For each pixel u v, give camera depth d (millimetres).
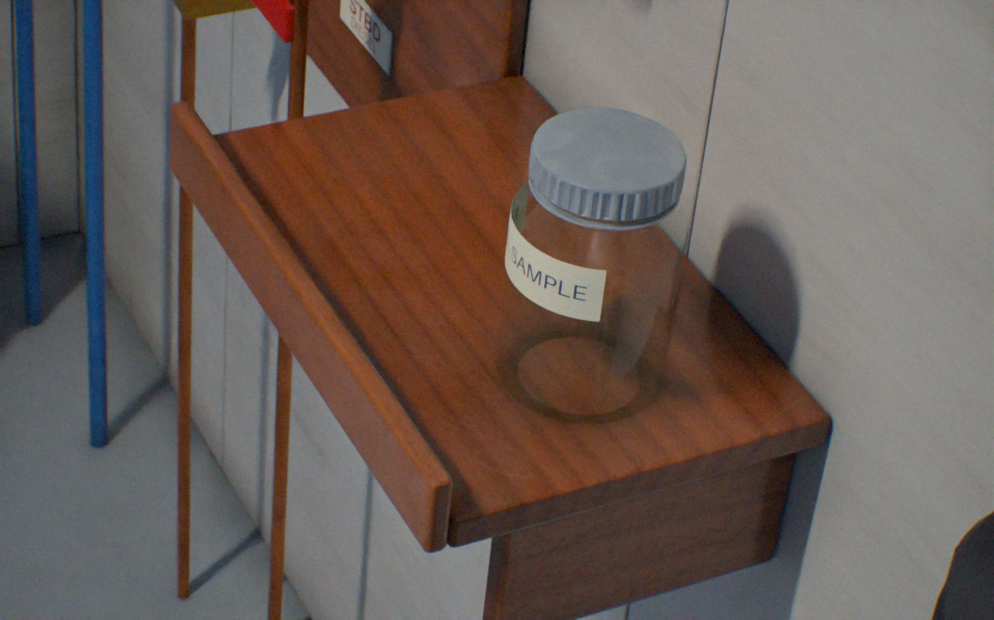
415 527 1073
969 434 1049
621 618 1412
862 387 1121
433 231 1240
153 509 2024
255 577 1970
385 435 1082
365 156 1290
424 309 1187
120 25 2072
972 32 986
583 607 1178
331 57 1600
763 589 1248
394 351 1158
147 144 2072
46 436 2086
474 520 1071
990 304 1015
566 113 1098
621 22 1258
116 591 1942
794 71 1116
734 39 1159
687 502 1167
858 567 1158
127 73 2082
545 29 1339
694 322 1198
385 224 1242
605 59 1283
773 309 1180
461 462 1097
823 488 1172
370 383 1096
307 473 1869
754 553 1217
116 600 1933
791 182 1140
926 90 1024
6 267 2276
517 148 1310
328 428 1803
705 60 1188
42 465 2056
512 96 1352
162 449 2087
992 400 1028
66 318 2222
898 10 1030
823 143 1107
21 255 2293
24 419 2102
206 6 1608
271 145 1291
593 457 1108
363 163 1285
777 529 1215
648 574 1186
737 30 1155
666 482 1118
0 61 2180
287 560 1962
